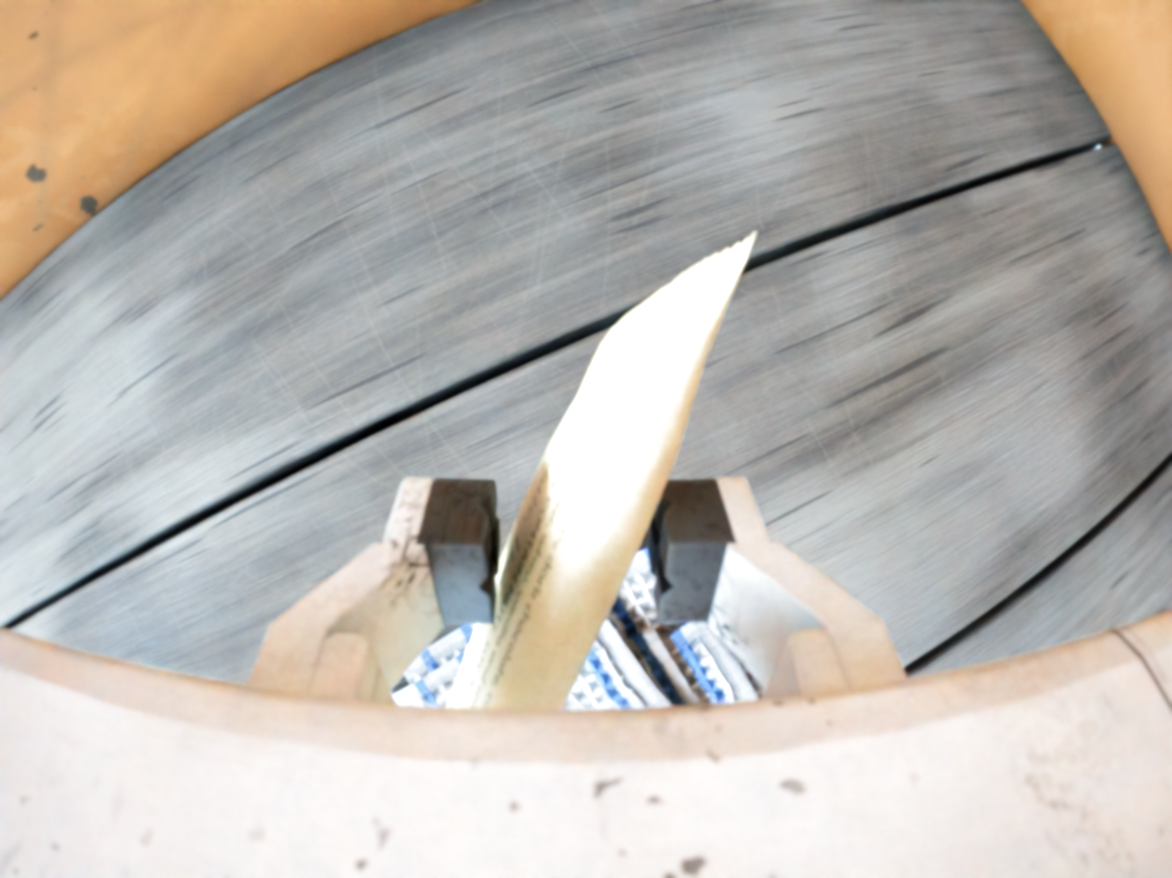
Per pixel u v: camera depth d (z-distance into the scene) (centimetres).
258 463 22.1
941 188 23.4
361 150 23.1
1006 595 22.0
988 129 23.6
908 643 21.8
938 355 22.7
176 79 19.0
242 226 22.8
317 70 23.7
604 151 23.1
